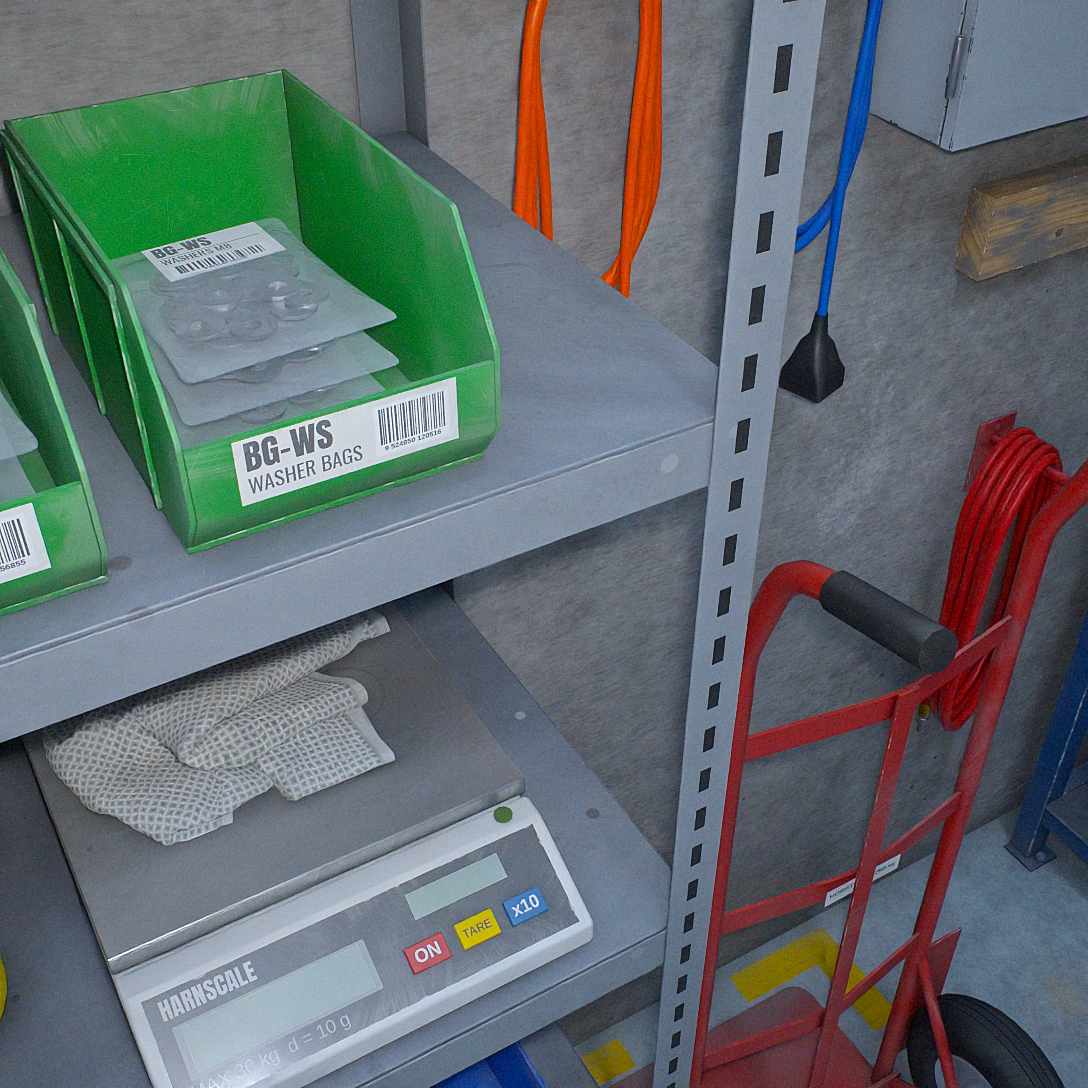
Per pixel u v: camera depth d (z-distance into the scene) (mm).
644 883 980
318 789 929
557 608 1381
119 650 567
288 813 923
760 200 610
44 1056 872
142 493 630
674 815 1722
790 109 590
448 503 624
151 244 736
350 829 912
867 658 1754
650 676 1529
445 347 643
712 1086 1874
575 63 1038
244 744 919
